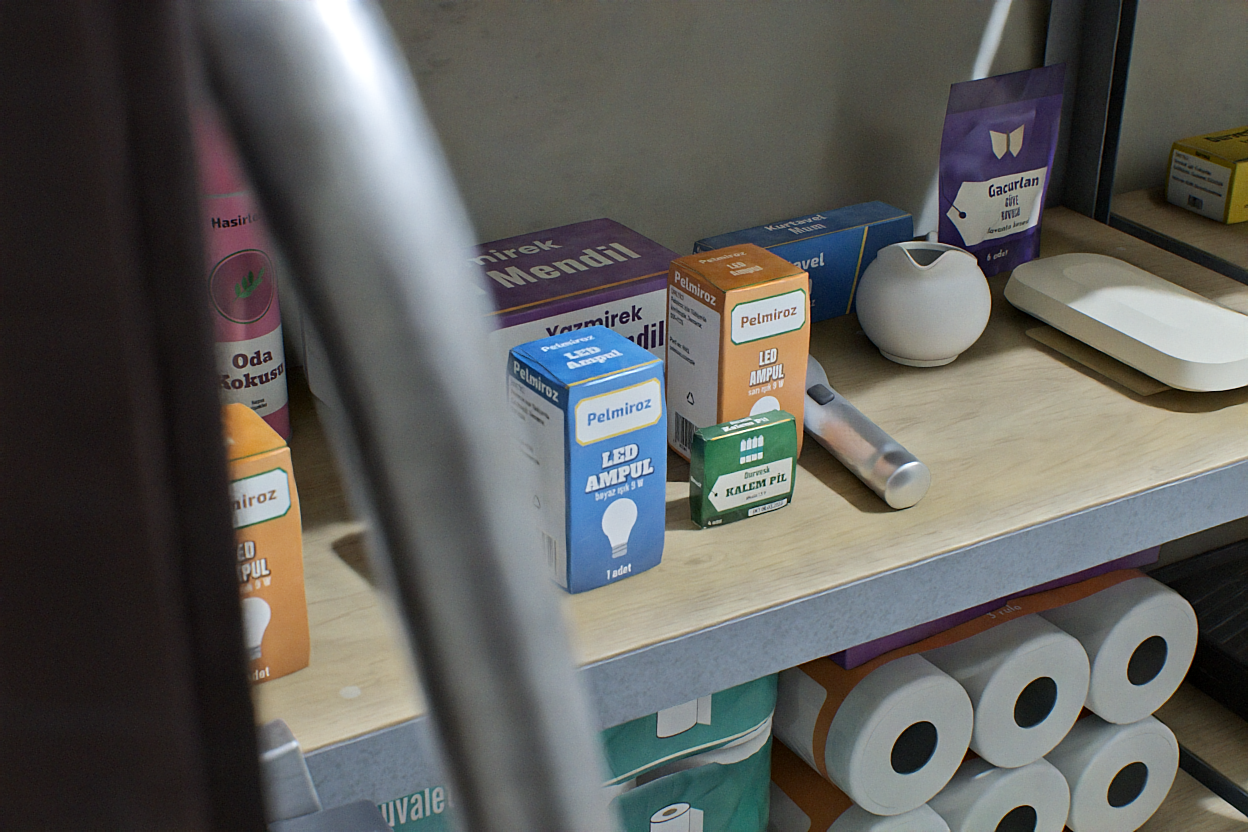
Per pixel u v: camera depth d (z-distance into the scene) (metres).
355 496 0.212
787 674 1.227
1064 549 0.979
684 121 1.240
